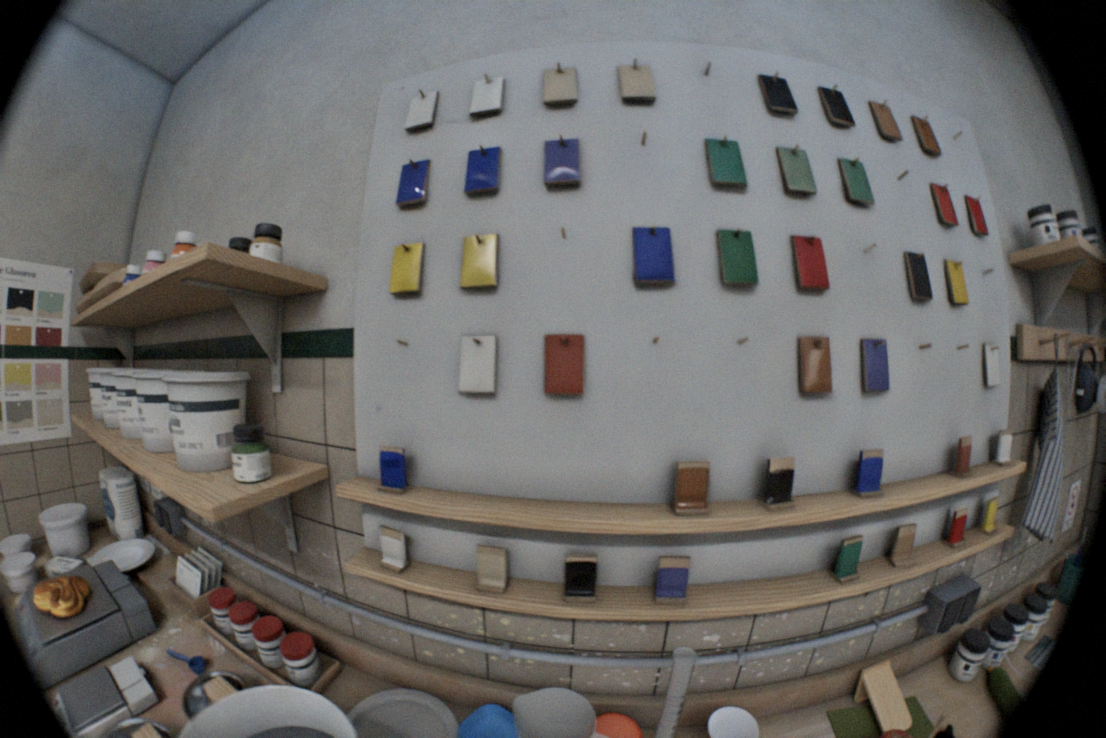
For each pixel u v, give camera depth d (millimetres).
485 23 480
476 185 429
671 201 396
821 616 375
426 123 446
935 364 314
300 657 430
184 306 530
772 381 373
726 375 385
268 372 563
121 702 167
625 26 434
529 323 430
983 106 263
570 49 418
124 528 597
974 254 285
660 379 401
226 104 638
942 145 290
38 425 402
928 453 315
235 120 619
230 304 570
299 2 596
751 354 379
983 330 284
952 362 304
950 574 310
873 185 333
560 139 405
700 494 360
